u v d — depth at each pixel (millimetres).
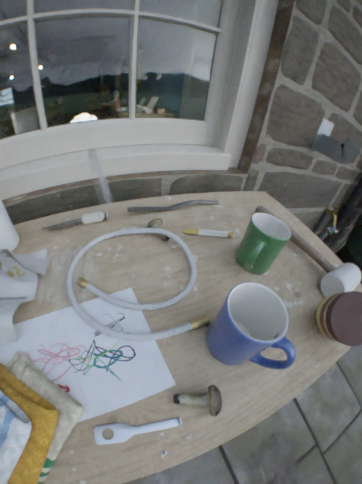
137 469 167
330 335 247
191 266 351
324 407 806
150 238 406
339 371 938
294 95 402
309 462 626
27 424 142
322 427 736
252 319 267
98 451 175
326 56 283
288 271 383
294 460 643
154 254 377
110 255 367
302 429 742
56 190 451
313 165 671
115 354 253
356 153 454
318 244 468
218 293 332
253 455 680
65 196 468
